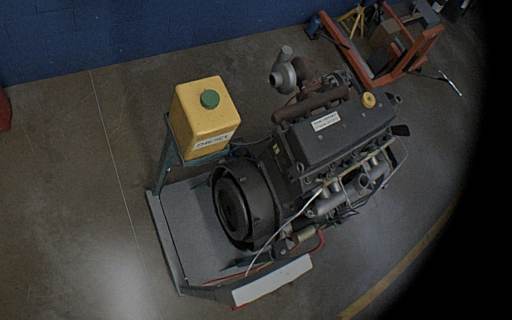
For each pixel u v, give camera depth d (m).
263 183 0.947
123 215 1.739
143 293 1.449
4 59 2.040
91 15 1.962
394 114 0.806
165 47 2.400
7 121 1.989
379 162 0.825
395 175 1.746
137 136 2.050
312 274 1.422
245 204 0.952
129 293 1.450
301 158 0.773
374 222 1.557
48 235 1.649
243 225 0.942
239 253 1.422
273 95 2.227
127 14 2.037
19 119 2.107
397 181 1.713
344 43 2.314
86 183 1.856
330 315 1.211
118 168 1.919
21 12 1.791
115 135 2.053
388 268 1.310
